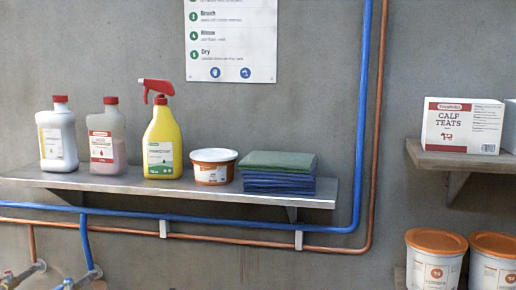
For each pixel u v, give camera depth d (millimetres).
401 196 1184
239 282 1333
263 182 1053
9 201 1387
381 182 1186
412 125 1140
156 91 1255
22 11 1283
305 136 1200
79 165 1310
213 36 1187
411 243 1054
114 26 1239
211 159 1095
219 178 1119
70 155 1223
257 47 1171
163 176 1164
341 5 1111
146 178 1183
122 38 1241
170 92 1135
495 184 1131
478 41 1068
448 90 1105
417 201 1178
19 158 1391
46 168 1228
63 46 1281
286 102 1190
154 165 1158
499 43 1060
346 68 1141
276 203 1044
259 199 1050
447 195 1156
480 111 940
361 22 1111
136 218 1355
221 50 1191
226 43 1185
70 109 1320
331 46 1137
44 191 1399
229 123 1234
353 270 1255
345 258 1252
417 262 1054
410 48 1101
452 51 1084
